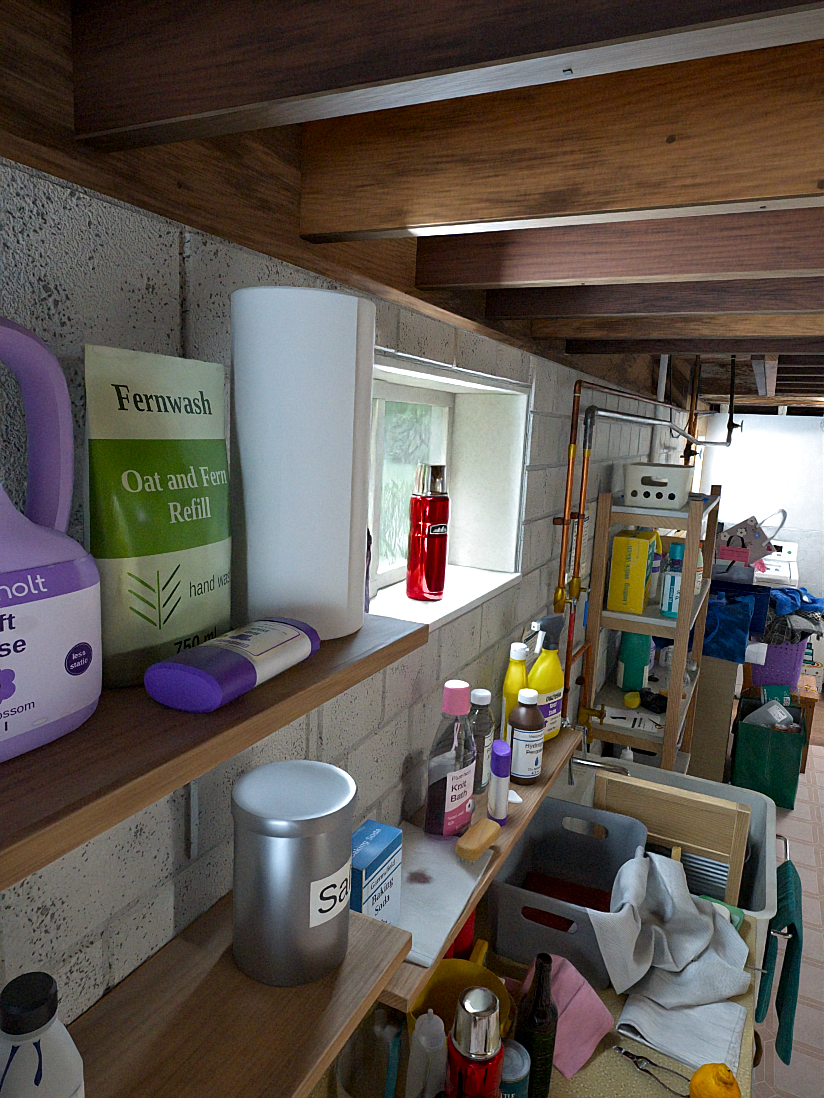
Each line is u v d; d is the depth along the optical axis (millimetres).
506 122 956
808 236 1168
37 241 498
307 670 532
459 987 1181
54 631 385
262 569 591
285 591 590
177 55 683
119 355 465
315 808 643
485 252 1402
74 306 529
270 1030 604
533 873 1581
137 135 734
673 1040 1169
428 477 1279
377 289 1050
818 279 1512
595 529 2282
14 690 368
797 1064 2187
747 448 5798
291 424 568
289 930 639
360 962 684
